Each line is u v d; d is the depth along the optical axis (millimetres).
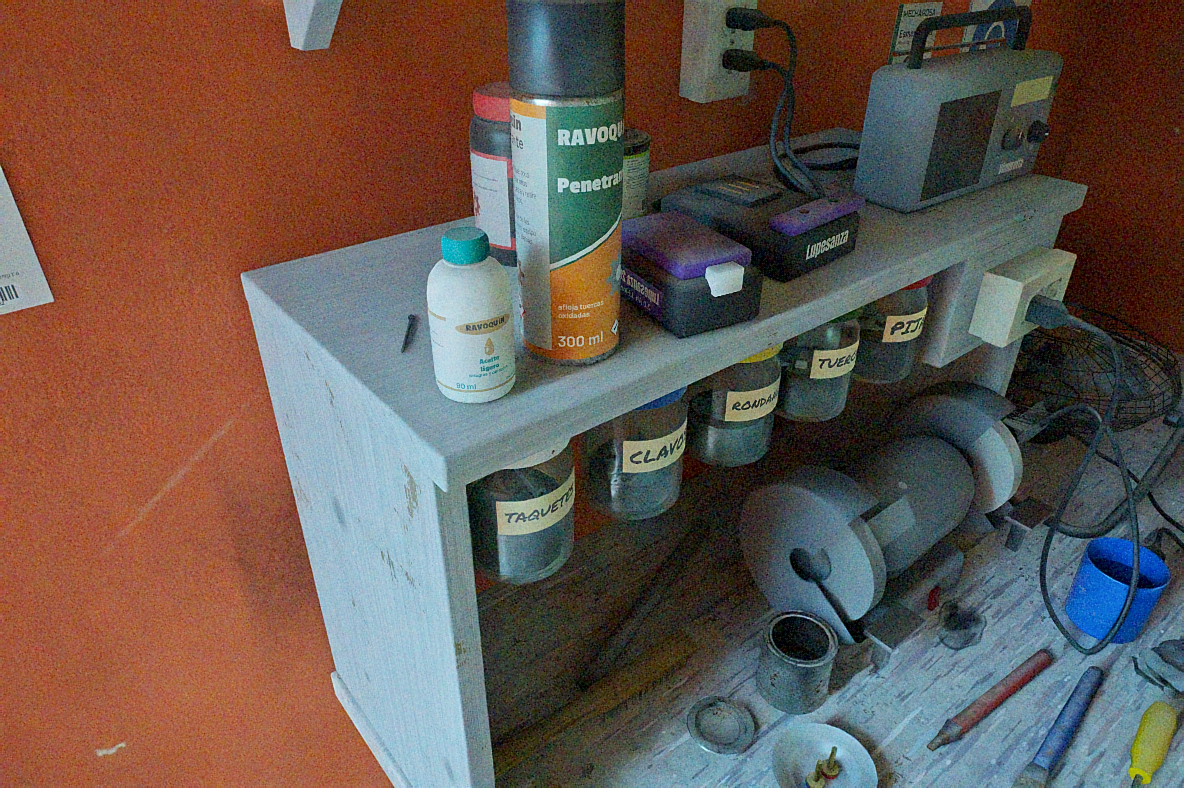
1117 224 1537
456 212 754
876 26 1037
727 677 885
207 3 560
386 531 563
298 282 629
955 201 807
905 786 779
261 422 716
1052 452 1248
